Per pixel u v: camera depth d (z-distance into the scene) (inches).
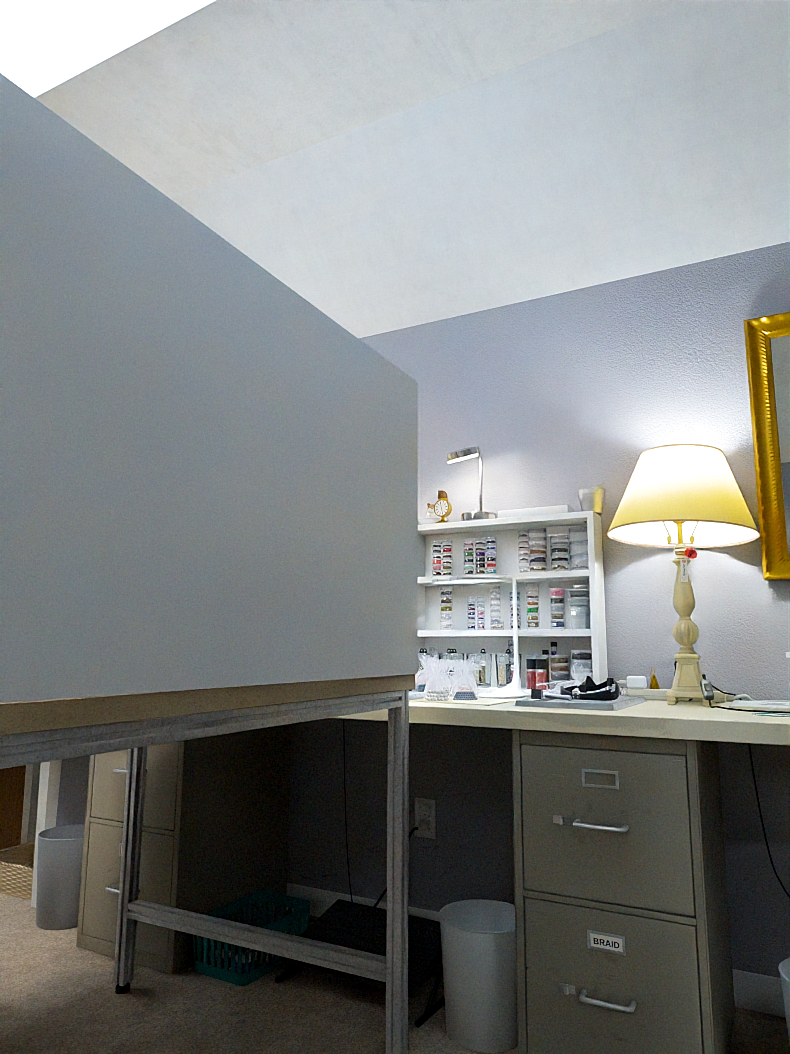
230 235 100.36
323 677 50.46
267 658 45.05
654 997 54.46
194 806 80.19
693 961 53.61
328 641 51.35
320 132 86.97
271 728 93.15
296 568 48.49
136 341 37.28
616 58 73.56
